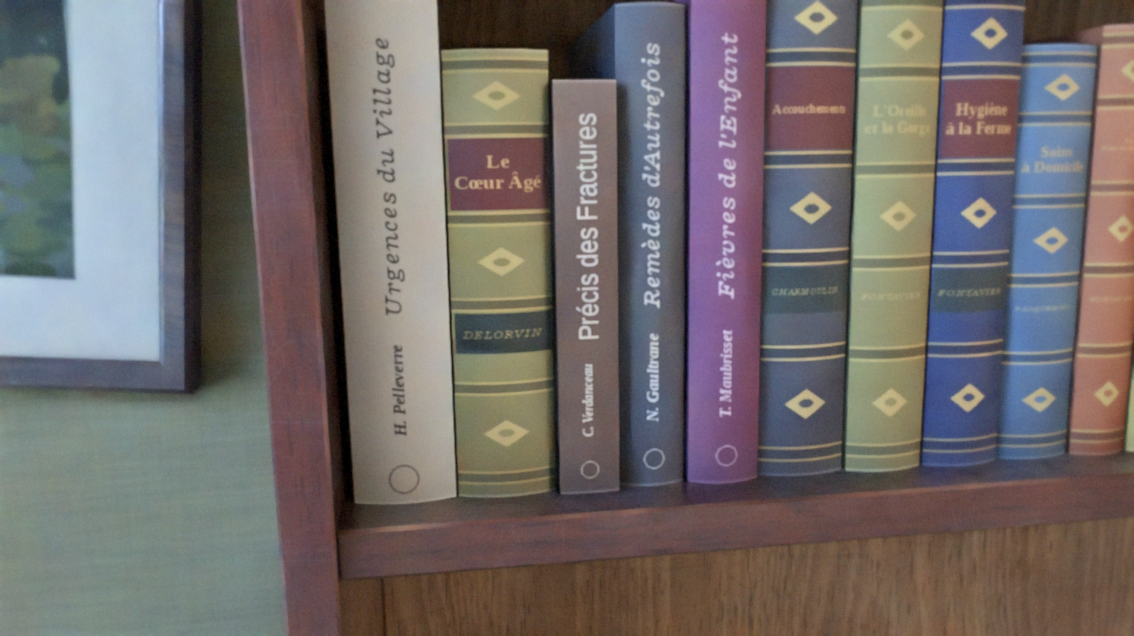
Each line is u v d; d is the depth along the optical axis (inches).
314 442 13.64
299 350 13.37
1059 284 16.38
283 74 12.70
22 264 21.16
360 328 14.71
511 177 14.57
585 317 15.03
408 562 14.33
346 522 14.45
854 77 15.32
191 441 23.17
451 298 14.94
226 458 23.37
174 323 21.65
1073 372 16.93
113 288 21.54
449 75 14.30
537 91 14.51
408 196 14.40
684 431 15.97
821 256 15.59
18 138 20.66
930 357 16.30
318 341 13.40
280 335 13.30
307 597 14.03
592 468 15.50
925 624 25.86
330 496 13.84
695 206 15.15
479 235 14.68
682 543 14.96
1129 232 16.35
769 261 15.61
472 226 14.66
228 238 22.46
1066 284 16.44
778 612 25.11
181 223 21.23
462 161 14.50
